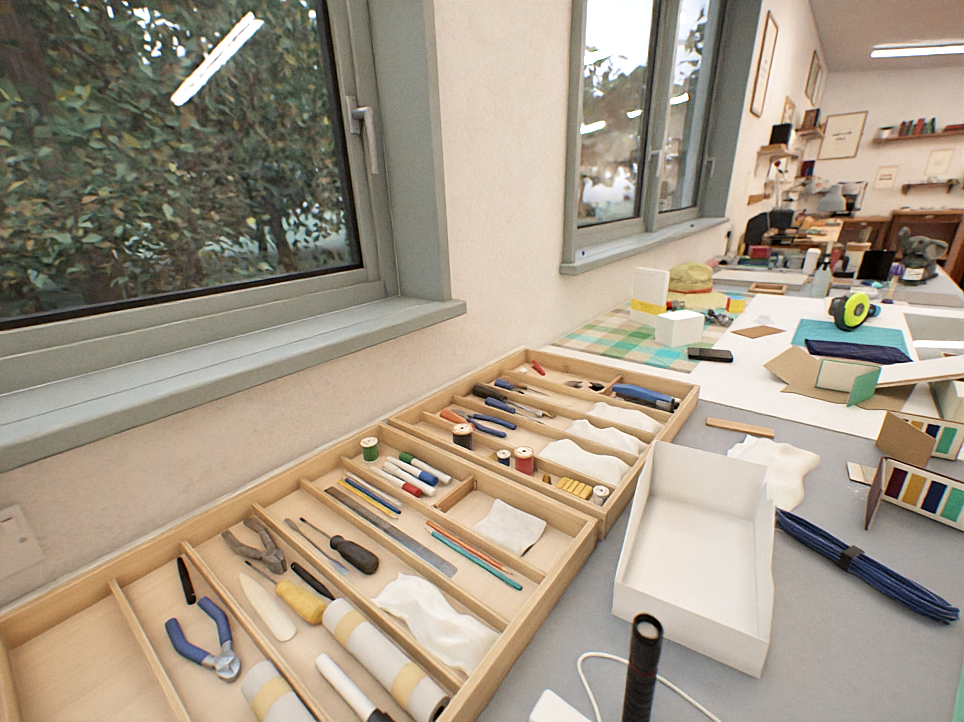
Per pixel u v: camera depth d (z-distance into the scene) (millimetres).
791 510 697
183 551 651
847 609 536
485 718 438
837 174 7218
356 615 508
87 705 463
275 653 480
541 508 674
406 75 864
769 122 3944
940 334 1441
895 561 601
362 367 890
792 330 1534
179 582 604
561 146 1314
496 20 992
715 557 613
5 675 466
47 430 489
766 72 3348
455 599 558
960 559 602
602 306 1814
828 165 7253
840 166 7167
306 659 495
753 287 2171
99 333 657
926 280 2283
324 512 724
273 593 579
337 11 838
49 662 508
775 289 2196
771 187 4487
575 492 720
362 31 872
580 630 520
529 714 440
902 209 6499
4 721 412
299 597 547
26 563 540
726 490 676
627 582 579
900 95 6547
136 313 686
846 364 1049
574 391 1084
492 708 446
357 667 484
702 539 645
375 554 634
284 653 503
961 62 5958
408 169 937
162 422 629
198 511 680
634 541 645
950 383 968
